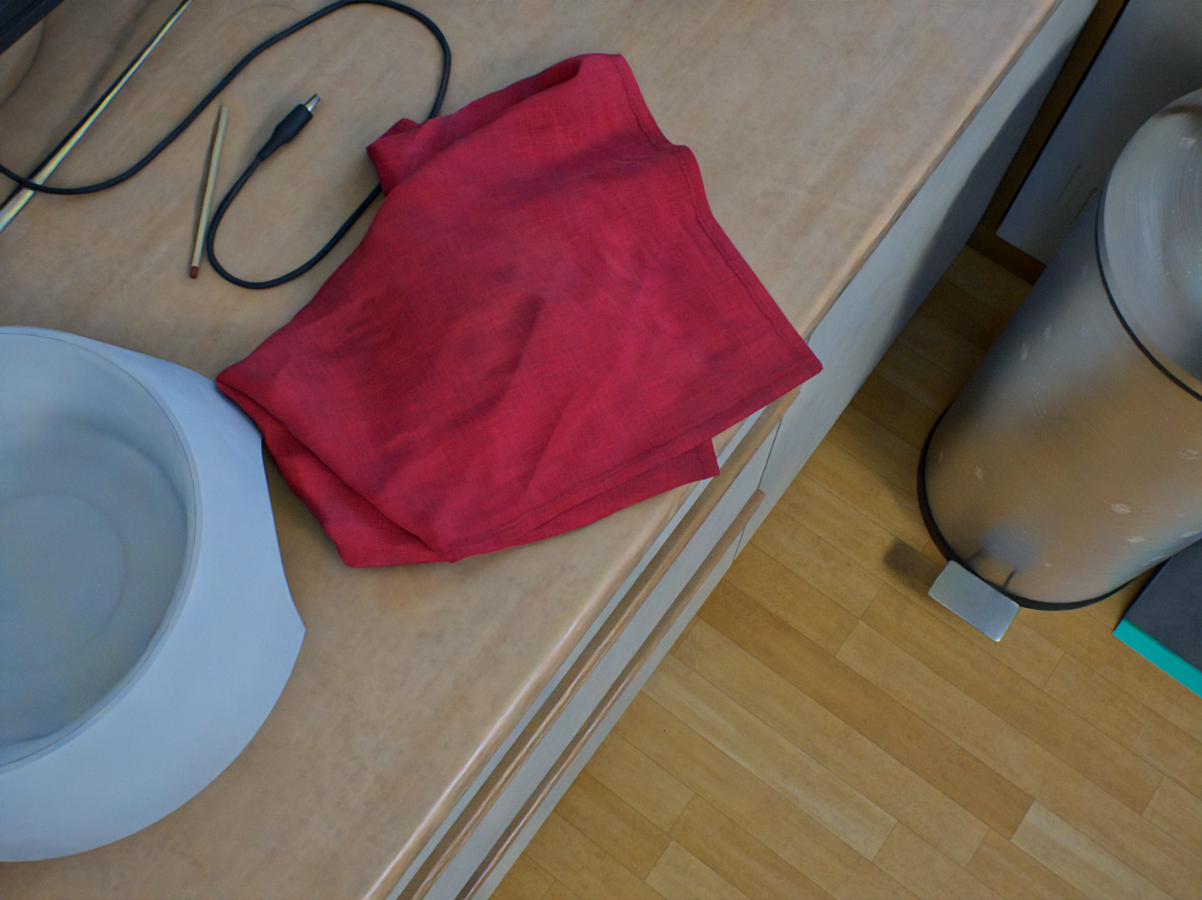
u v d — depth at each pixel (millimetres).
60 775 463
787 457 1153
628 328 580
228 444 523
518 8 659
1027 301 1139
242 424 554
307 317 588
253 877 511
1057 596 1398
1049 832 1368
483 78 644
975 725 1408
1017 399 1139
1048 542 1250
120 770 480
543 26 654
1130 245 897
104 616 532
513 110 612
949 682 1425
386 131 633
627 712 1418
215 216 614
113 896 509
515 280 572
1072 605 1428
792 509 1498
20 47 636
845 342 986
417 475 550
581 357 567
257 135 633
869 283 886
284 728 531
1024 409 1128
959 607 1383
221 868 512
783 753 1400
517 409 557
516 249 578
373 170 626
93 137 634
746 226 612
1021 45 654
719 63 645
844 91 639
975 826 1371
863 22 653
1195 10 1051
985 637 1442
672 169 600
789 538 1486
